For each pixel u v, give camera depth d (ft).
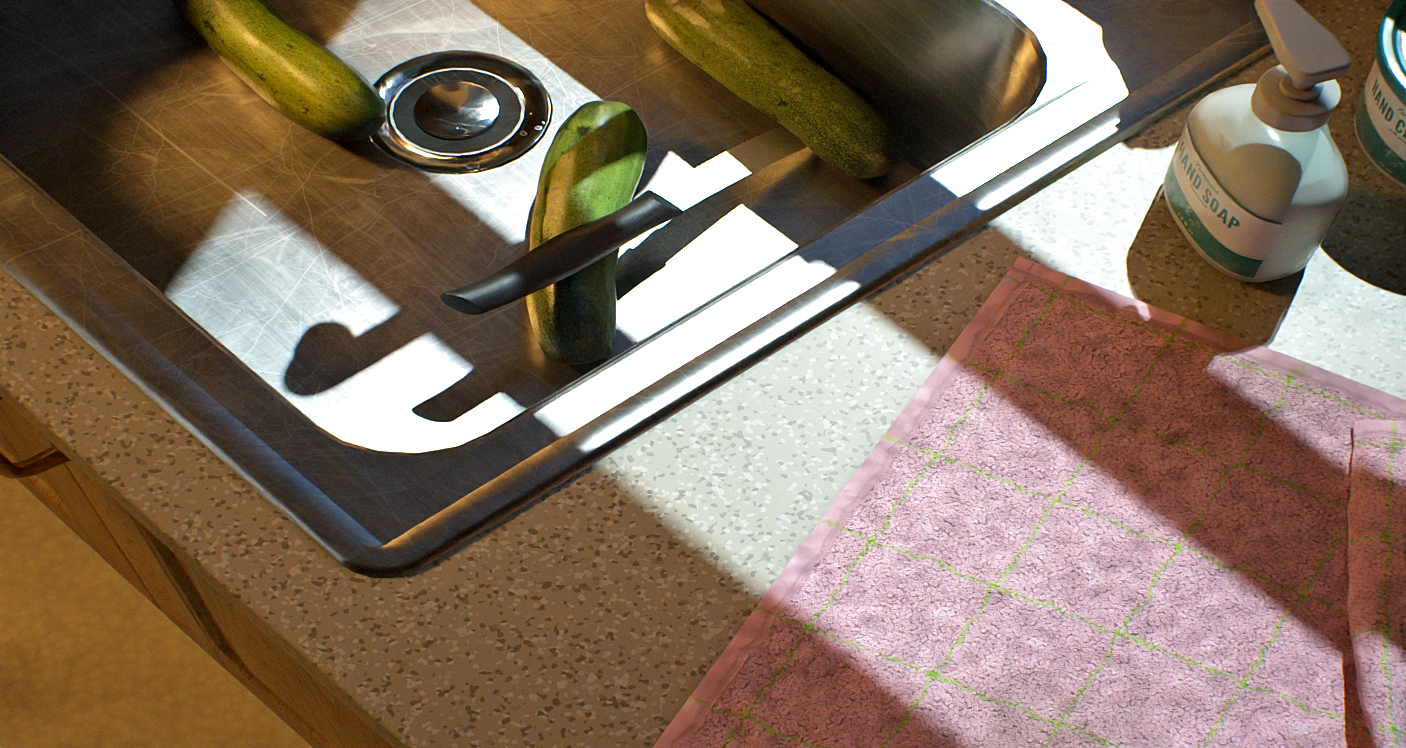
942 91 4.249
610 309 4.219
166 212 4.396
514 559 3.510
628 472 3.574
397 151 4.454
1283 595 3.484
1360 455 3.564
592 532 3.531
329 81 4.340
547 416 3.605
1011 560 3.504
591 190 4.265
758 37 4.399
